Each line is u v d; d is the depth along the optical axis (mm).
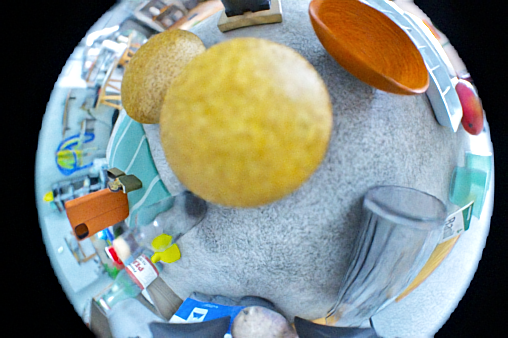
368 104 89
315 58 89
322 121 57
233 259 145
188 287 190
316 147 60
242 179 58
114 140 158
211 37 98
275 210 124
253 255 138
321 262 127
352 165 104
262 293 152
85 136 650
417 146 82
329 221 117
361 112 93
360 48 68
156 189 143
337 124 100
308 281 135
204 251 152
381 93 83
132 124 139
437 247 81
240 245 139
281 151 53
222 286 164
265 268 140
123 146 153
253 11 67
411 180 91
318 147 61
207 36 98
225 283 160
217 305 142
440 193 76
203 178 59
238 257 143
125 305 246
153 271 163
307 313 152
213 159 52
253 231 132
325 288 134
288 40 88
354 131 98
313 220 119
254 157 52
